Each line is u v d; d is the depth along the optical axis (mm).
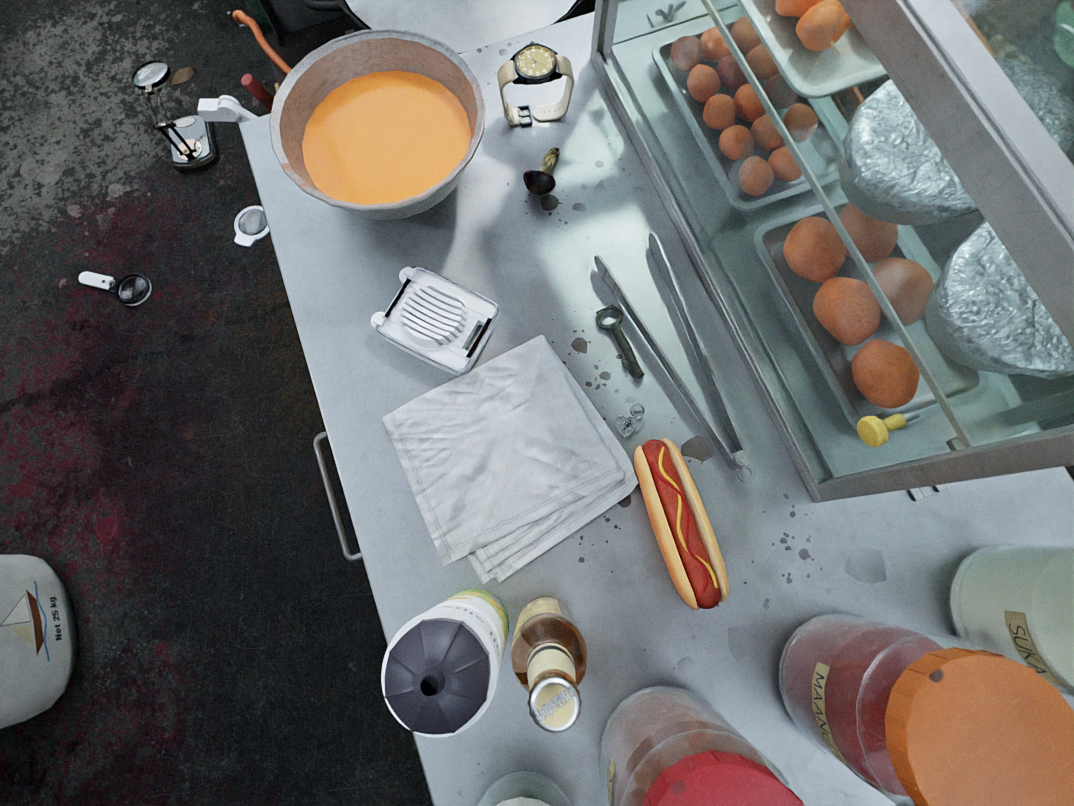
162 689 1259
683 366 533
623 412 523
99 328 1490
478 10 690
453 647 279
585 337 543
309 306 557
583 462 506
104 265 1539
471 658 280
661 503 476
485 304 535
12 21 1770
